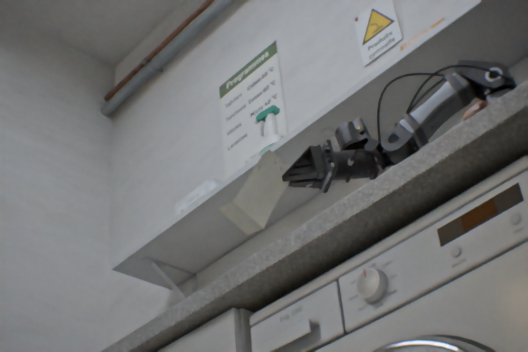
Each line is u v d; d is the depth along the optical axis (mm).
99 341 2905
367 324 1267
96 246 3116
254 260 1419
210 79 3011
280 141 2137
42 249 2926
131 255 2515
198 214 2358
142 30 3531
